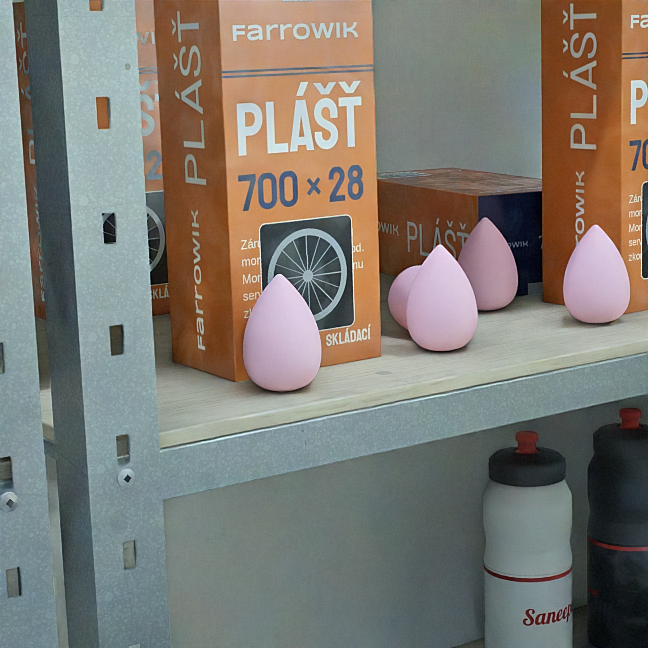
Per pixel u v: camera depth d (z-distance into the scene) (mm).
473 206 995
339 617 1317
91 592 681
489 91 1330
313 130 792
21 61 963
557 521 1232
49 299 676
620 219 927
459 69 1308
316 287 807
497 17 1324
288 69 778
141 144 658
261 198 780
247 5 759
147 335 673
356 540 1316
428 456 1349
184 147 799
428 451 1348
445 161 1313
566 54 944
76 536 687
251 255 781
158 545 692
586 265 898
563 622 1252
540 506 1224
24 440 647
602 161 932
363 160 813
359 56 802
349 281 819
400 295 881
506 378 806
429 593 1372
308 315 754
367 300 827
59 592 1159
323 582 1302
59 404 683
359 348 829
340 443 747
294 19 776
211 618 1242
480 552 1401
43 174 663
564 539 1243
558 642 1251
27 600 658
